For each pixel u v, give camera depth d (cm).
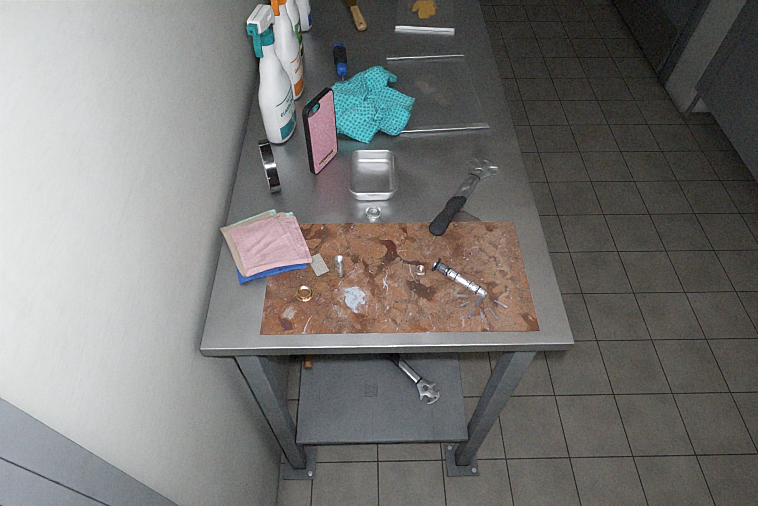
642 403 166.1
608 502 148.1
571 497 148.8
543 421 162.3
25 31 41.0
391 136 109.4
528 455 155.9
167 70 70.0
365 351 80.5
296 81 113.1
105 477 50.2
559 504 147.6
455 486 150.3
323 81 121.3
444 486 150.3
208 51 88.2
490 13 316.7
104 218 52.9
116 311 55.2
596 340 179.9
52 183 44.2
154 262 65.1
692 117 256.1
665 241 207.4
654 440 158.9
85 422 48.9
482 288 83.8
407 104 113.6
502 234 93.0
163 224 68.0
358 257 89.5
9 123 39.0
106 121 53.5
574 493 149.5
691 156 238.5
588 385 169.7
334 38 132.8
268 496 135.0
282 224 91.9
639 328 182.9
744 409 165.2
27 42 41.2
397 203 97.6
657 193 223.8
